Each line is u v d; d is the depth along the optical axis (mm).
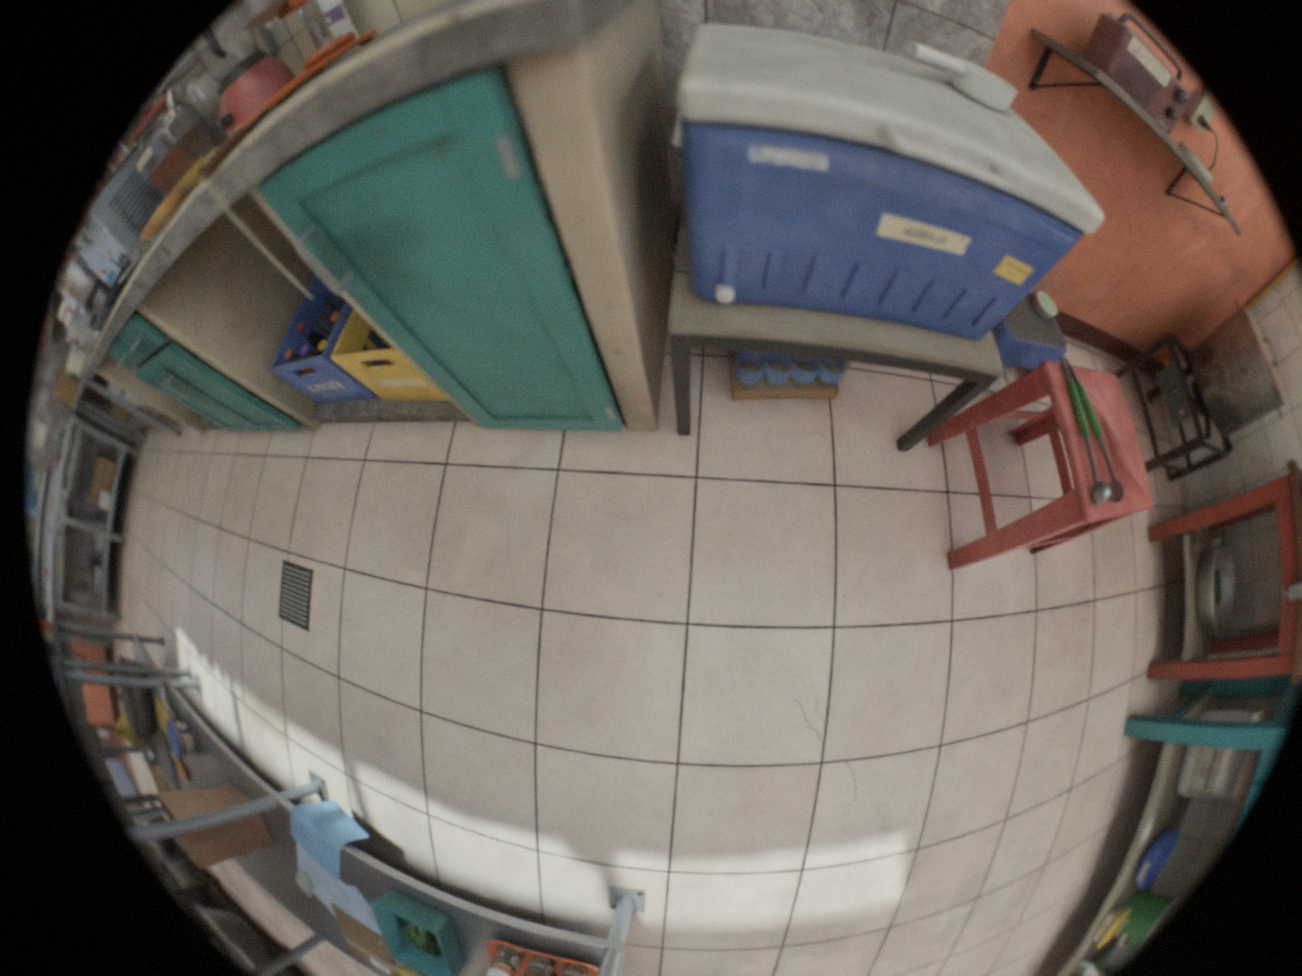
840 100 252
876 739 770
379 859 641
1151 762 564
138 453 1101
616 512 938
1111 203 487
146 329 299
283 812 484
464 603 884
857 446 968
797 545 906
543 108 247
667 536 920
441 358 633
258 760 692
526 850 700
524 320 540
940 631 834
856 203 371
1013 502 913
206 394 668
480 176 290
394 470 984
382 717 792
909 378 1020
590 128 274
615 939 482
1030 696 757
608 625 868
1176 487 888
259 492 983
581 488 955
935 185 312
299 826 477
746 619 865
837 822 711
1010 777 691
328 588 890
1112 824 518
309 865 434
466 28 134
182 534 942
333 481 982
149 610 813
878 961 518
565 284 469
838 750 769
